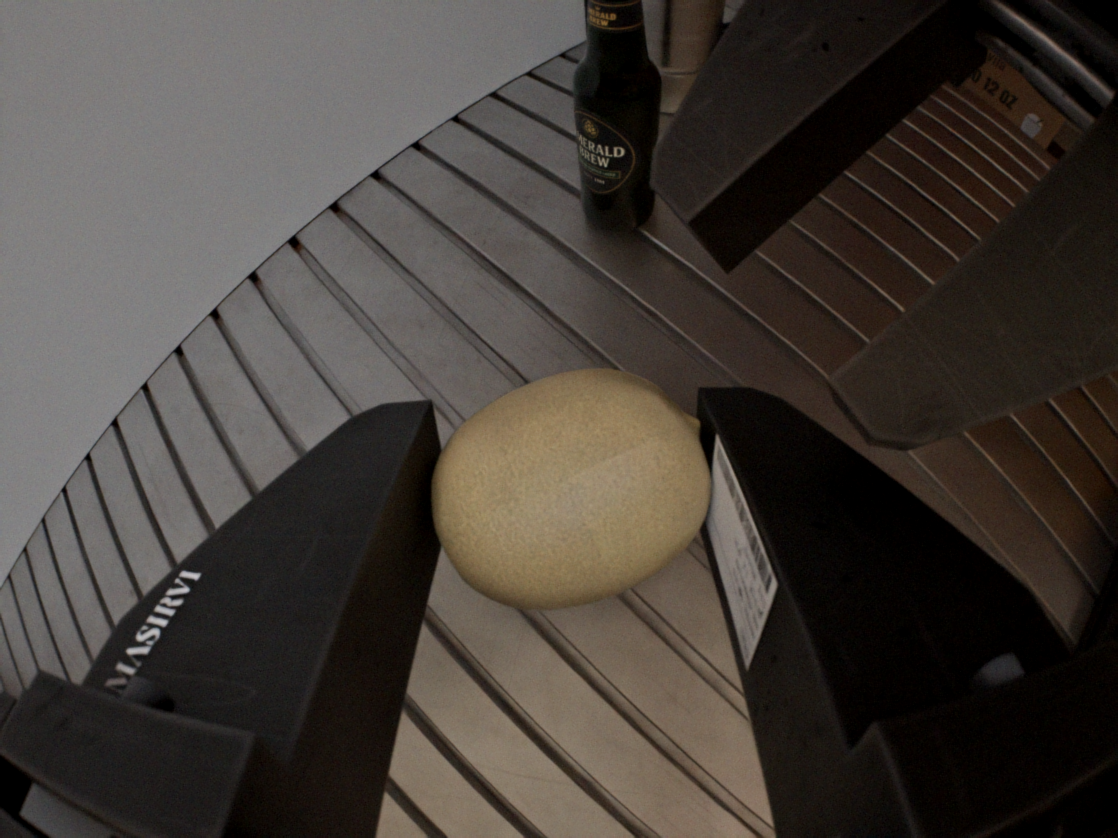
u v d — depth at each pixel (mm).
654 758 283
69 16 156
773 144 70
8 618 342
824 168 82
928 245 386
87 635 332
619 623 314
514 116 471
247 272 433
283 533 67
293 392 388
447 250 418
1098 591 270
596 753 287
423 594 86
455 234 431
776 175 77
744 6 73
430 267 414
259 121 336
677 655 304
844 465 74
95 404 374
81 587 348
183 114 281
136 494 373
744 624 69
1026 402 51
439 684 309
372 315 404
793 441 80
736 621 73
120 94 229
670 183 79
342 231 440
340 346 397
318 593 58
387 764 60
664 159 80
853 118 72
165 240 342
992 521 305
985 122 443
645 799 274
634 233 419
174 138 289
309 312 412
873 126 77
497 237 418
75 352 327
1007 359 52
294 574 60
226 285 423
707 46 374
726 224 83
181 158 305
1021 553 293
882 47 60
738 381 360
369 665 60
